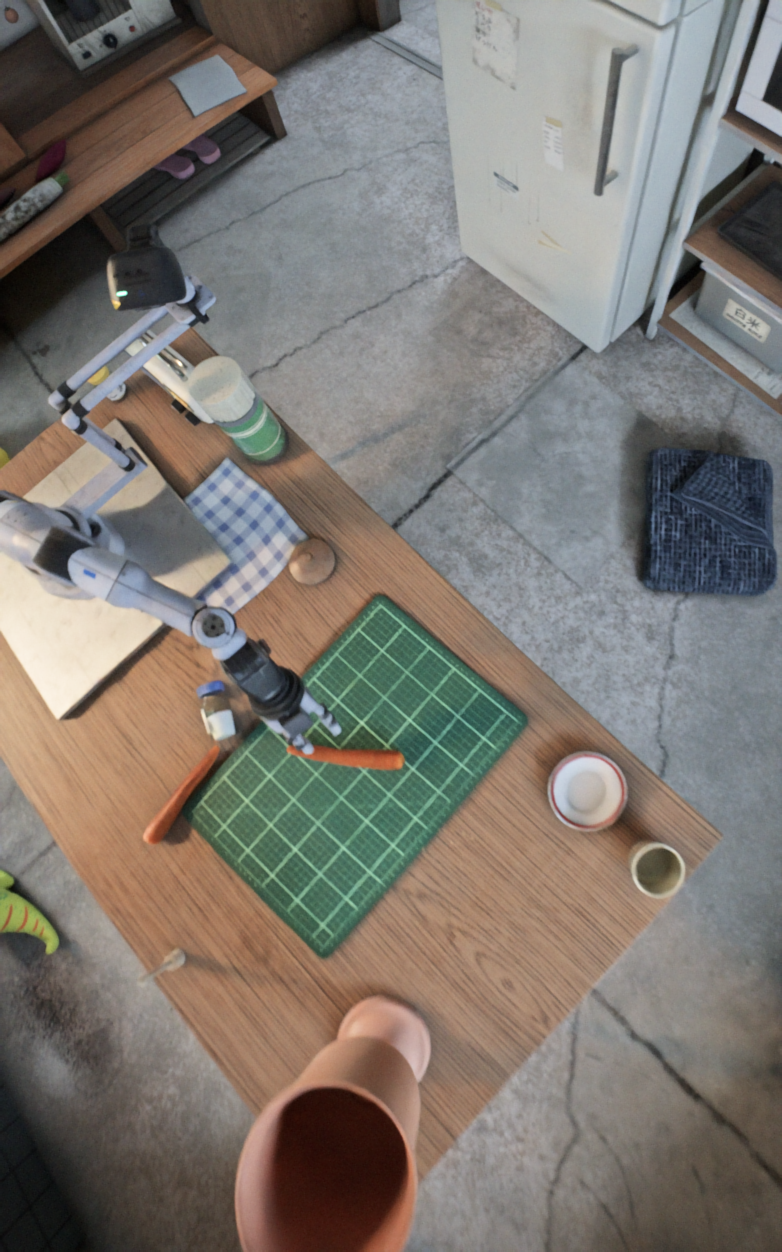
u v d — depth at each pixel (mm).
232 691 999
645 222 1561
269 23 2438
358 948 852
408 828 915
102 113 2187
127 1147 1248
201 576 1056
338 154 2408
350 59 2643
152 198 2308
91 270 2223
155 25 2304
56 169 2074
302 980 835
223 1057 794
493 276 2163
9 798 1540
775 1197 1203
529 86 1362
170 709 987
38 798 929
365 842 907
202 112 2160
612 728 1613
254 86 2211
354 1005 822
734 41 1135
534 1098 1285
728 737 1596
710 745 1590
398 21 2737
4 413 1999
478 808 930
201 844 908
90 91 2203
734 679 1653
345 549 1090
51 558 714
